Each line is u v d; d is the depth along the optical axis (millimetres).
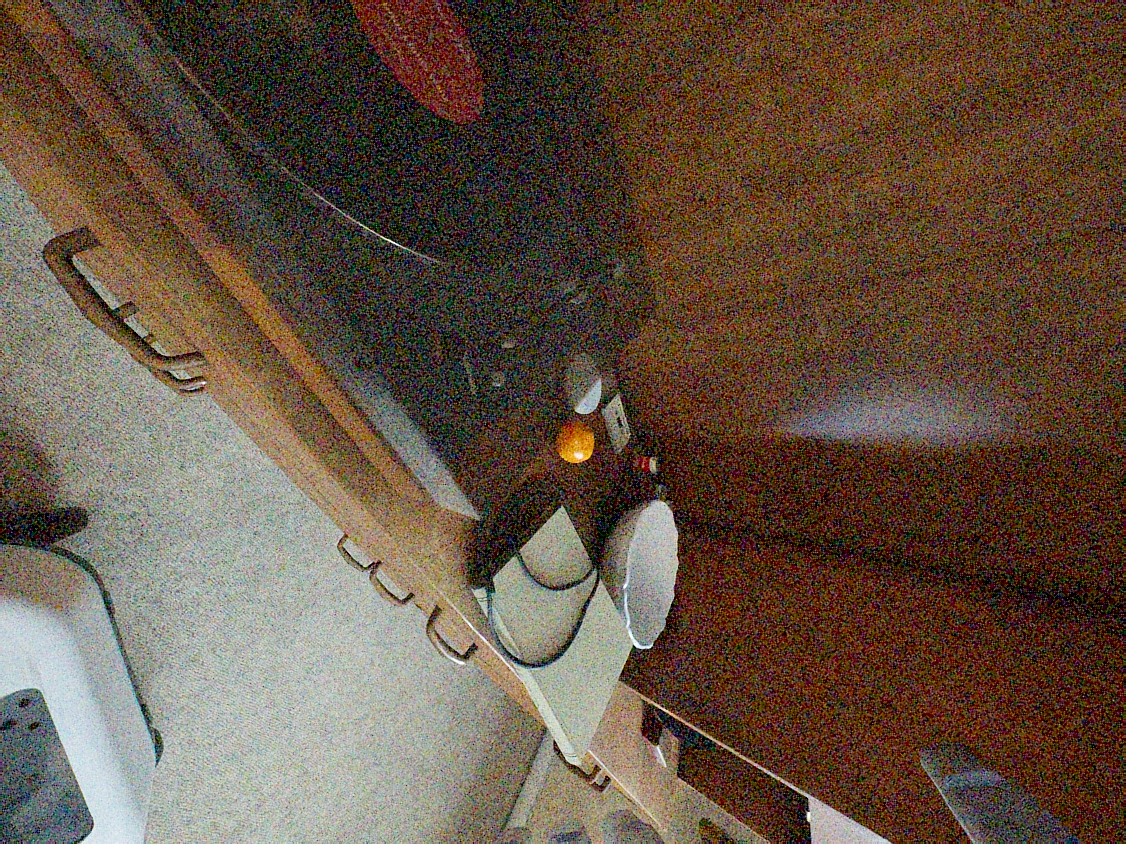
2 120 170
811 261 348
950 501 405
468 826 1105
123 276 264
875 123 270
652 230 418
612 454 567
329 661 813
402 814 932
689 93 324
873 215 303
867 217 306
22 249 500
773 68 284
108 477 561
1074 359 282
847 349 376
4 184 487
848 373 389
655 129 356
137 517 585
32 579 338
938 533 436
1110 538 336
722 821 1048
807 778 358
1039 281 269
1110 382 277
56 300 524
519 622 314
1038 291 272
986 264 280
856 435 424
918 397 364
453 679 1090
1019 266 270
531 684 308
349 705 842
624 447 605
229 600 676
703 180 359
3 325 485
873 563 509
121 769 356
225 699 662
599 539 520
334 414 211
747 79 296
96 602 405
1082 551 356
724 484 598
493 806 1194
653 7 302
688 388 524
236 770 667
